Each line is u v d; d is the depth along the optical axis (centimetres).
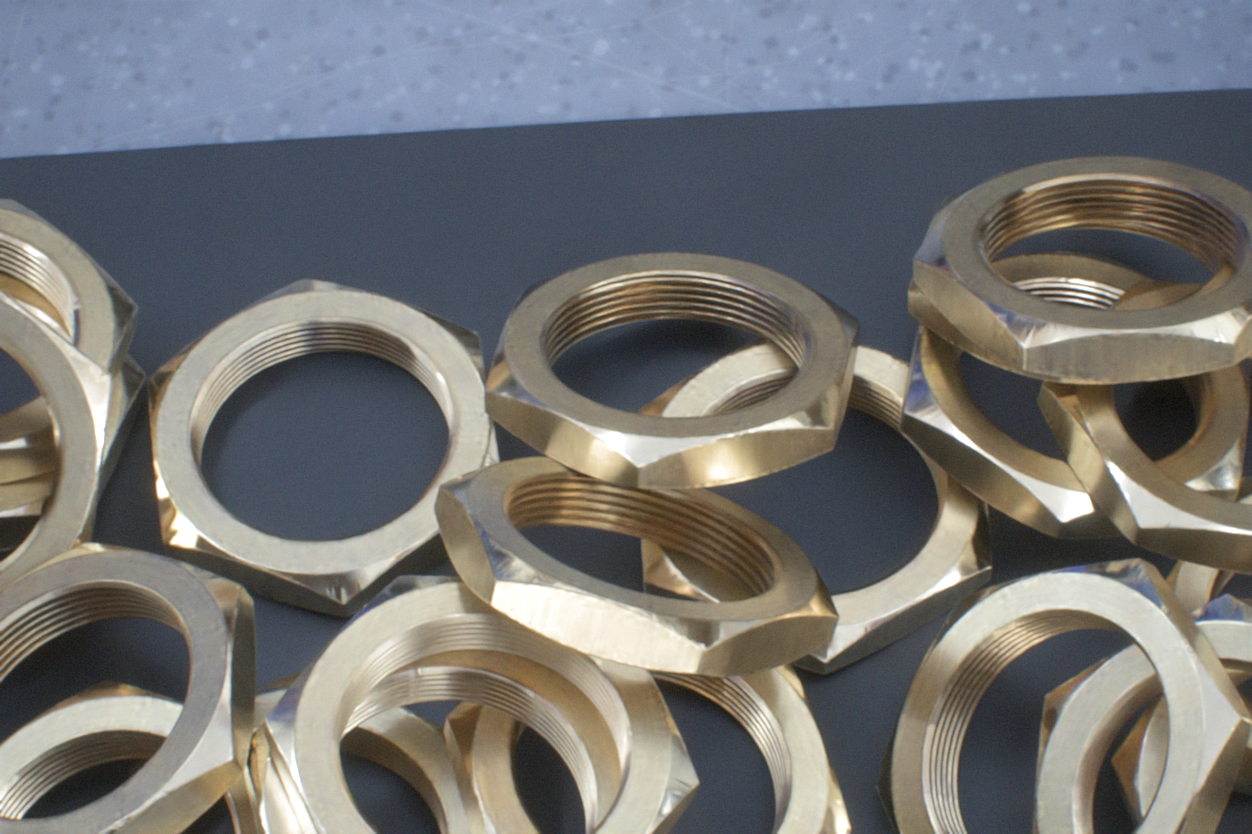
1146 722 34.2
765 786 35.0
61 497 35.1
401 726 34.7
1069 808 33.7
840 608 35.4
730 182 39.1
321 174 39.2
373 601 33.4
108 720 34.2
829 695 35.6
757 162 39.3
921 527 36.6
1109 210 36.7
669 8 40.6
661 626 32.4
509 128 39.6
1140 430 37.3
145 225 38.9
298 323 37.4
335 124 39.8
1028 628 34.2
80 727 34.2
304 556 35.8
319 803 32.1
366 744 34.9
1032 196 36.4
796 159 39.3
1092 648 35.8
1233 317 34.0
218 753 32.6
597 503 35.3
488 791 33.7
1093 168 36.6
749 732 35.2
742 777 35.1
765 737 34.9
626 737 32.9
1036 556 36.4
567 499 35.2
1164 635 32.9
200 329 38.1
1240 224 35.6
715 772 35.1
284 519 36.8
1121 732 35.3
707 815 34.8
